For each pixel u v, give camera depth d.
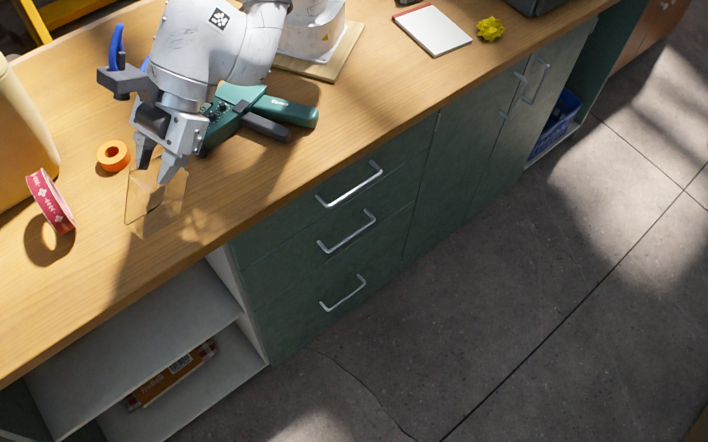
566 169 2.071
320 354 1.619
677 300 1.782
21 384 1.004
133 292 0.718
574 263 1.841
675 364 1.651
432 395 1.569
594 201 1.995
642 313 1.748
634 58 2.500
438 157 1.194
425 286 1.762
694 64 2.529
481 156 1.403
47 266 0.726
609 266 1.842
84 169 0.821
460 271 1.799
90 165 0.826
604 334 1.700
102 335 1.103
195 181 0.820
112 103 0.901
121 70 0.458
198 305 1.155
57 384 1.038
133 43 0.988
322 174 0.849
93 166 0.825
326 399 1.546
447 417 1.536
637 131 2.220
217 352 1.493
